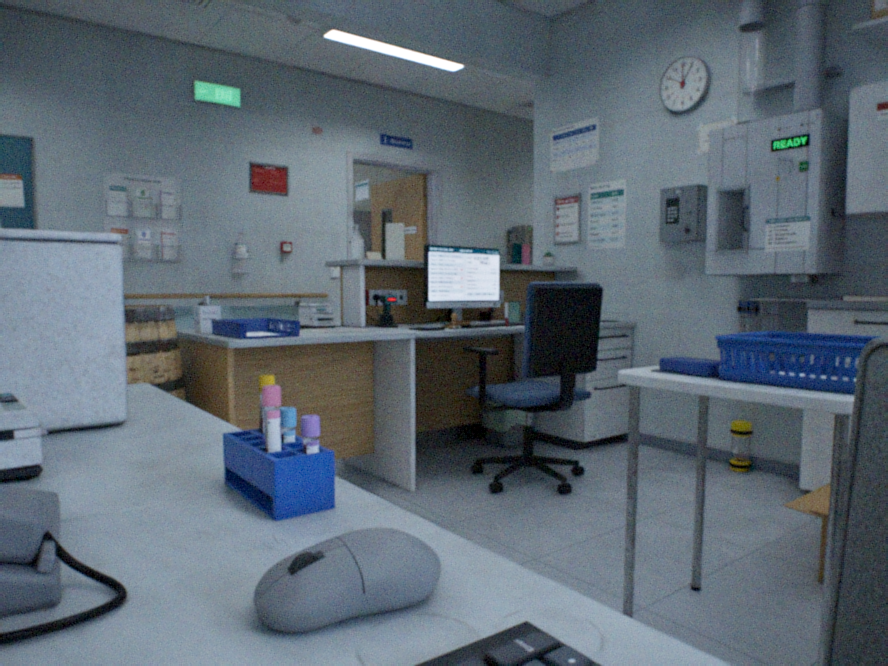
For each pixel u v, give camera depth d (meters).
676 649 0.327
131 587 0.393
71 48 4.264
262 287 5.217
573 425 3.764
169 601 0.376
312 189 5.428
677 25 3.574
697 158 3.526
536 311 2.768
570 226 4.276
